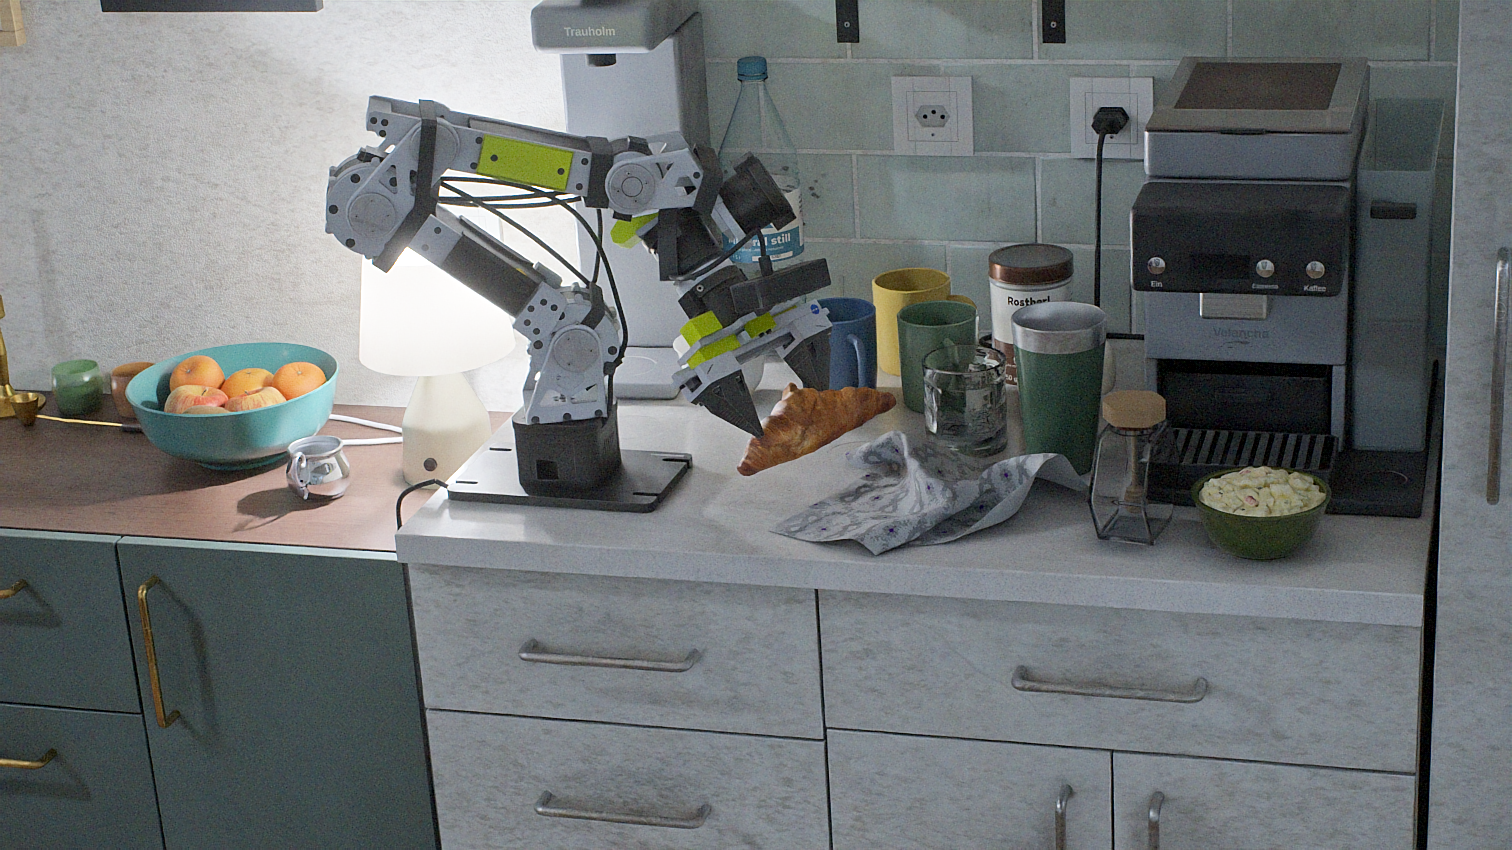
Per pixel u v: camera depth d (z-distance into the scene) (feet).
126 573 9.213
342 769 9.267
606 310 8.153
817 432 7.970
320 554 8.964
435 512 8.202
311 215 10.055
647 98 8.985
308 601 9.042
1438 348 9.000
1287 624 7.420
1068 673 7.670
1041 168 9.167
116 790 9.587
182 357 10.065
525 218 9.807
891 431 8.214
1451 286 6.868
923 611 7.727
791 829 8.135
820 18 9.188
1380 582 7.302
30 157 10.307
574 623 8.077
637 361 9.213
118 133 10.157
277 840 9.465
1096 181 8.763
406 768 9.188
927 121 9.214
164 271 10.330
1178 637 7.529
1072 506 7.931
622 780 8.242
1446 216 8.835
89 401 10.419
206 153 10.082
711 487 8.250
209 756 9.410
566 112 9.074
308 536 9.105
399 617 8.962
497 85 9.639
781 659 7.921
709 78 9.385
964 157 9.230
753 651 7.937
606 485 8.229
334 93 9.835
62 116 10.198
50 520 9.390
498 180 8.112
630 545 7.867
